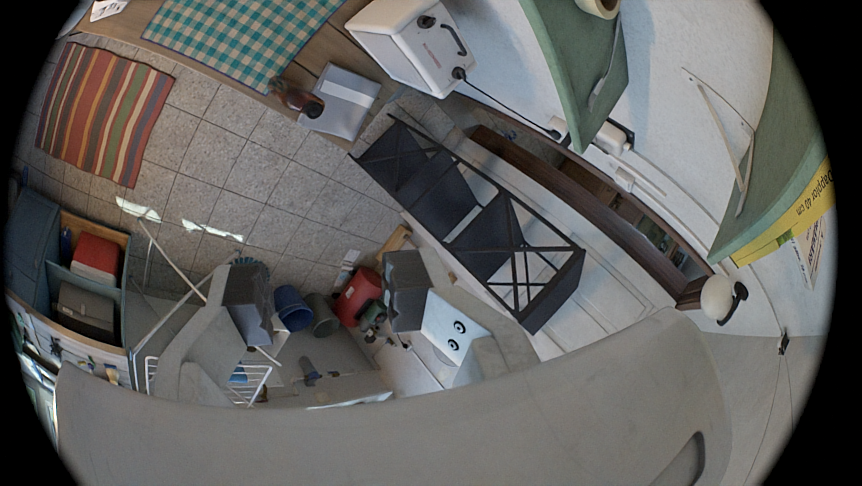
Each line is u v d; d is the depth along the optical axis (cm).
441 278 7.7
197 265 149.4
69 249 56.3
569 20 22.4
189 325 5.4
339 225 207.2
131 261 111.1
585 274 157.5
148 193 103.3
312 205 182.8
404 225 250.0
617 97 40.4
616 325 139.9
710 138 29.5
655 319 5.9
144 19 19.4
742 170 21.3
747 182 17.0
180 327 131.9
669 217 70.1
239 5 36.1
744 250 19.4
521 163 199.2
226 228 151.1
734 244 18.9
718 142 27.7
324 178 175.7
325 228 200.9
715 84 18.6
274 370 165.5
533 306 101.0
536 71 66.3
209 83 96.5
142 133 83.2
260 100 55.9
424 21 43.2
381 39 49.4
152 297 126.6
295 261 201.6
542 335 160.8
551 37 23.0
